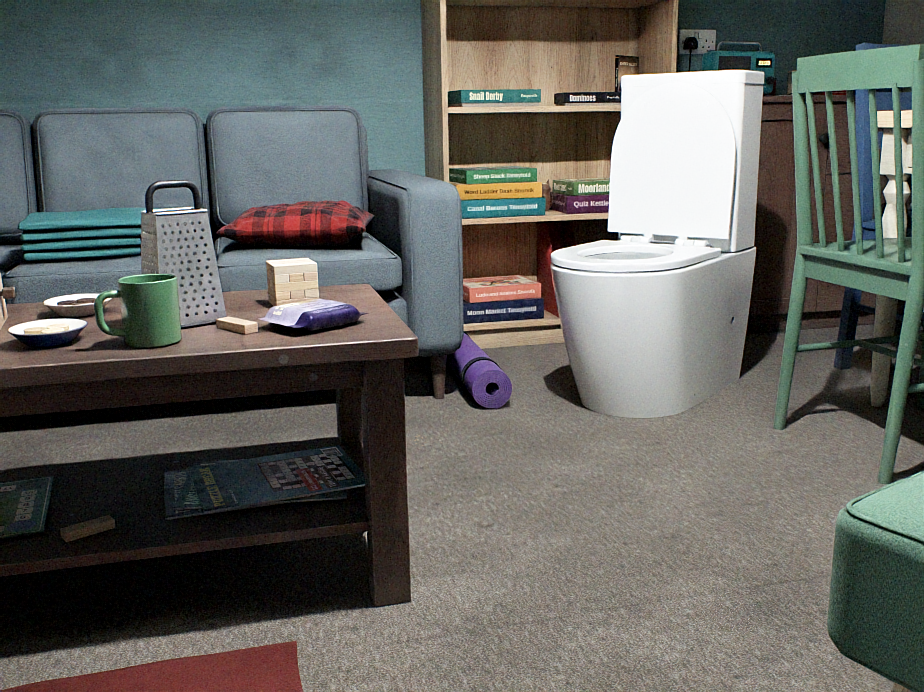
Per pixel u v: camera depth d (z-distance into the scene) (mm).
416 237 2378
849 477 1957
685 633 1373
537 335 3163
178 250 1423
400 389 1390
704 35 3359
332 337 1368
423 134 3194
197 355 1284
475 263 3313
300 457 1695
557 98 3112
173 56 2942
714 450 2129
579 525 1746
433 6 2907
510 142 3247
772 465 2032
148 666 1299
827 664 1290
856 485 1914
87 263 2246
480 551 1646
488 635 1376
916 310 1836
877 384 2410
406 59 3124
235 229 2334
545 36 3194
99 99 2916
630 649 1334
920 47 1723
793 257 3219
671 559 1605
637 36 3276
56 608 1474
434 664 1305
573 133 3297
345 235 2360
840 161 3172
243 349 1303
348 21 3050
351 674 1284
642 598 1476
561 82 3244
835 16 3481
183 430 2330
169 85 2958
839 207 2035
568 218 3082
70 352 1301
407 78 3138
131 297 1297
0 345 1351
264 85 3029
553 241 3357
